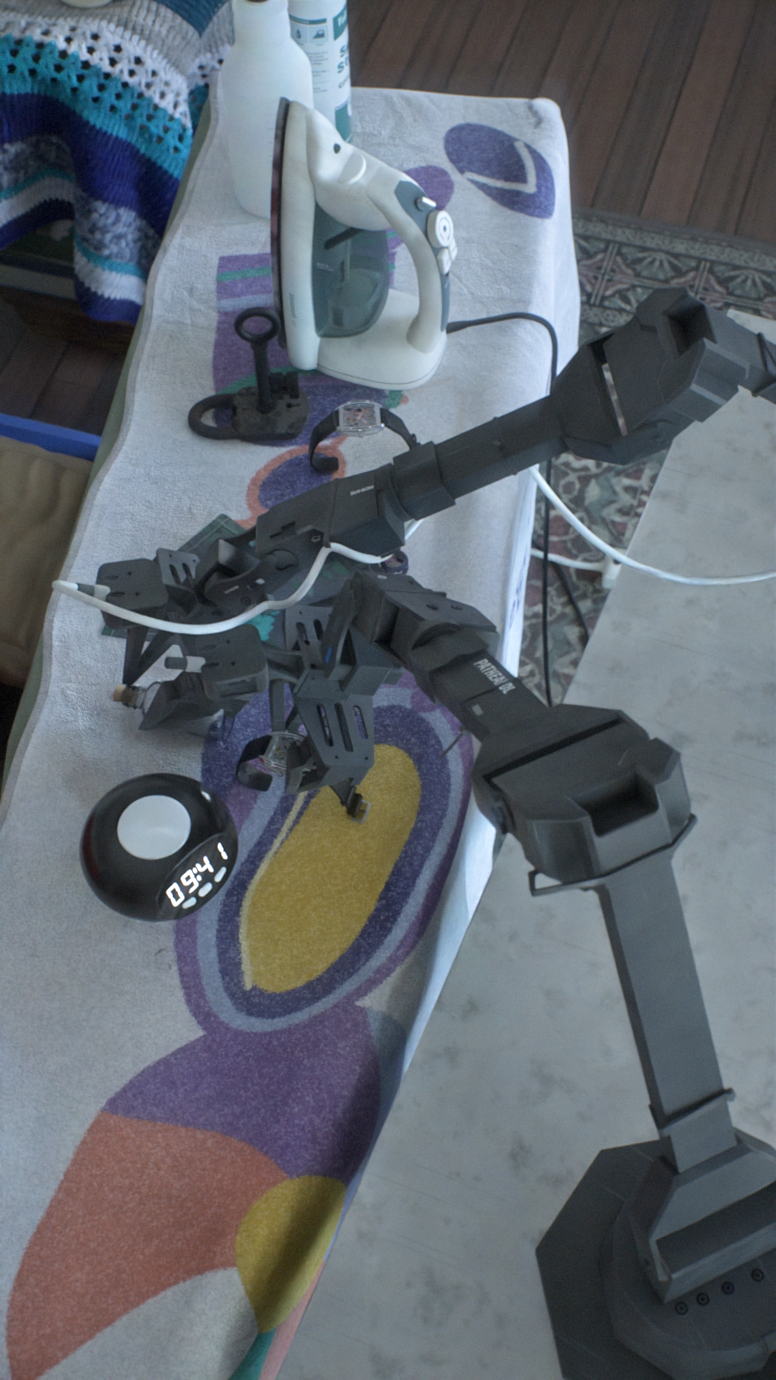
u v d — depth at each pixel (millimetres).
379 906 1447
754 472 1636
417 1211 1282
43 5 2324
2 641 1811
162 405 1751
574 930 1396
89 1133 1361
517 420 1354
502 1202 1284
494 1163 1299
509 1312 1242
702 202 3177
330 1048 1377
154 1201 1331
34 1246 1315
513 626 1903
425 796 1497
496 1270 1258
